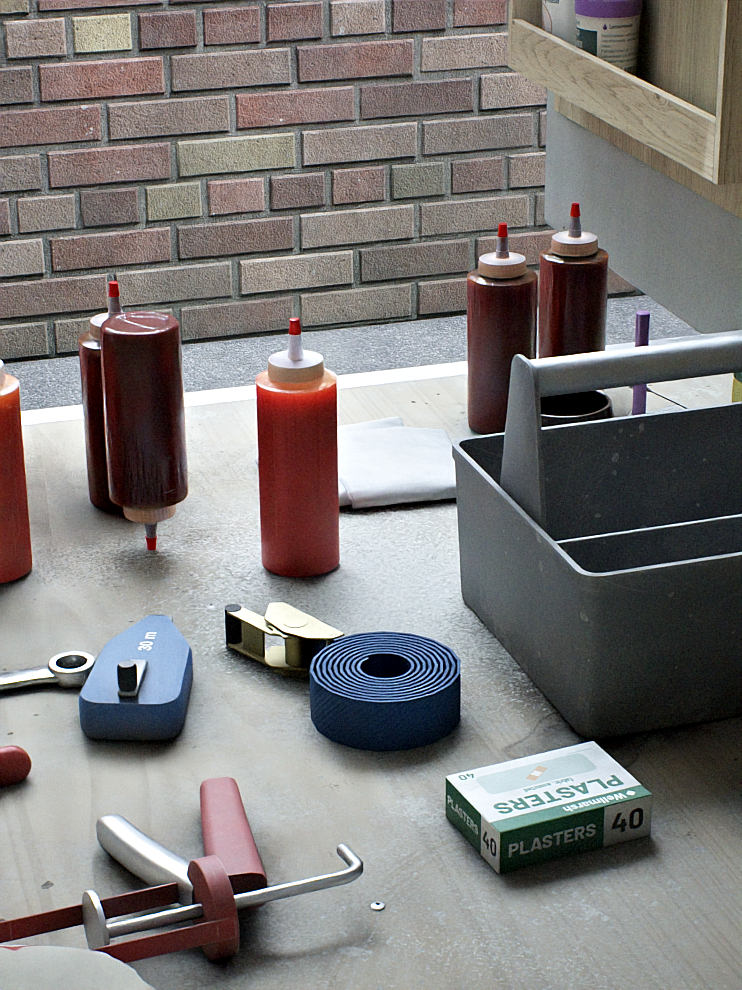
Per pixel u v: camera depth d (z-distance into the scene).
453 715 1.396
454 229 4.022
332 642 1.448
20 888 1.237
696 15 2.456
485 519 1.490
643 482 1.594
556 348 1.904
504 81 3.941
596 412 1.631
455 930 1.195
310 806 1.316
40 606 1.573
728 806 1.311
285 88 3.831
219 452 1.844
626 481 1.589
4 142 3.718
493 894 1.227
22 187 3.754
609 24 2.543
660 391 1.970
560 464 1.567
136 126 3.773
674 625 1.362
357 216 3.954
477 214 4.024
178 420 1.604
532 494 1.410
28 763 1.342
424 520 1.704
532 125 3.992
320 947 1.181
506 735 1.393
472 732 1.397
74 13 3.674
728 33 2.179
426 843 1.276
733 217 2.443
